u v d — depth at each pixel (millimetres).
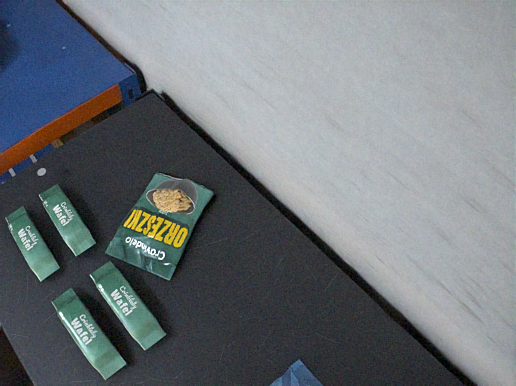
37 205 618
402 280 502
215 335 517
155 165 659
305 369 491
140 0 630
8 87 766
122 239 577
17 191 632
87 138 690
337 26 362
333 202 530
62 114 723
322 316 530
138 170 654
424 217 411
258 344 511
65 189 634
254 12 439
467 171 337
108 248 577
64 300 527
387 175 422
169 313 532
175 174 650
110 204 620
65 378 480
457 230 383
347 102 409
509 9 232
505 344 404
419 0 283
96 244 584
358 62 368
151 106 729
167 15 591
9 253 573
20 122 713
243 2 443
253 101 544
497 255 356
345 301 541
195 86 650
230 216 610
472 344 453
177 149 677
